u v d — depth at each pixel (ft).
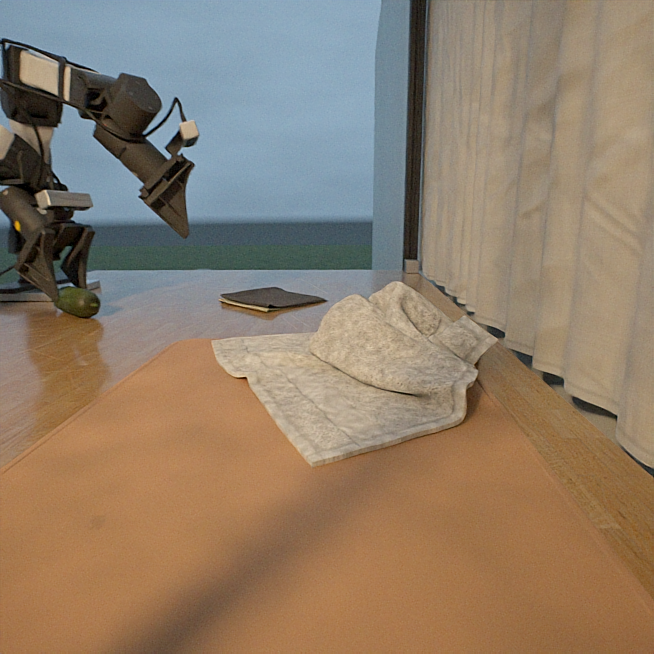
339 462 0.992
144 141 2.281
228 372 1.550
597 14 1.249
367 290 3.257
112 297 3.059
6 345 1.930
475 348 1.477
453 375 1.303
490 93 2.260
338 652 0.555
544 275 1.522
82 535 0.764
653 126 1.057
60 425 1.171
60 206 2.374
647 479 0.922
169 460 1.003
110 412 1.249
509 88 1.946
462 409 1.160
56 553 0.721
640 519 0.800
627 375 1.052
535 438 1.101
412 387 1.256
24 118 2.678
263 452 1.036
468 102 2.713
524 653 0.550
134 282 3.741
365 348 1.425
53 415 1.245
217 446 1.064
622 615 0.599
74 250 2.632
